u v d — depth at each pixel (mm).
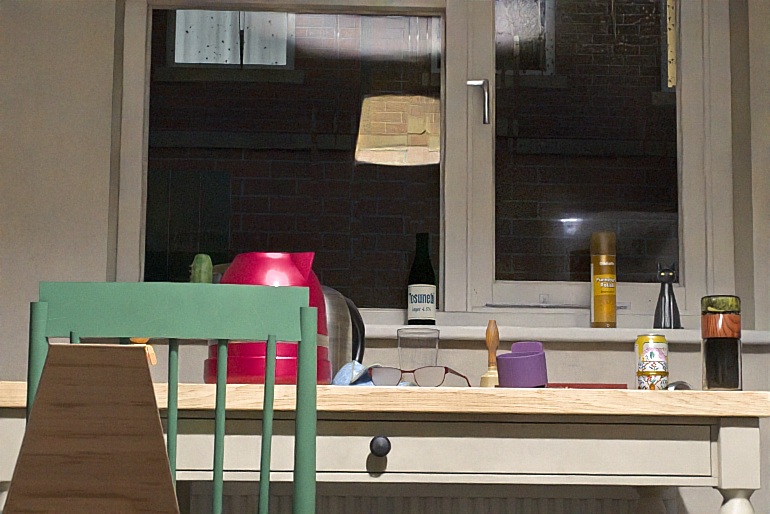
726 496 2611
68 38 3554
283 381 2659
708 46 3778
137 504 413
